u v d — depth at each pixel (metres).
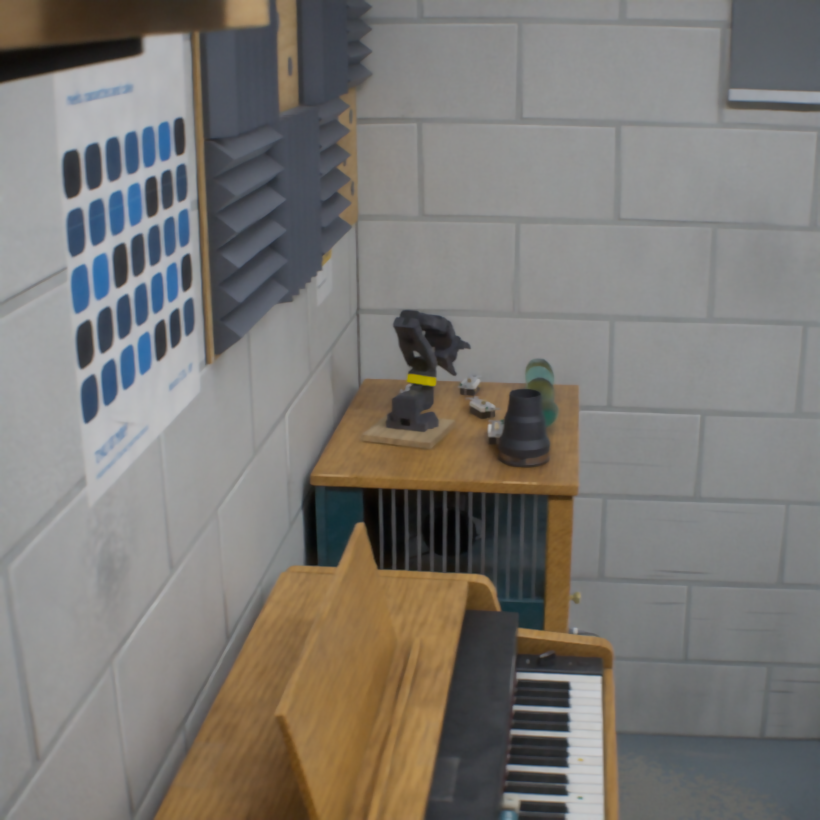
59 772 1.245
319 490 2.378
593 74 2.729
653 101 2.731
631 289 2.874
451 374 2.755
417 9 2.733
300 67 2.188
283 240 2.003
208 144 1.648
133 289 1.425
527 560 2.575
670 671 3.174
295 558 2.370
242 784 1.505
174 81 1.534
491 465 2.397
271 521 2.162
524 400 2.362
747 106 2.707
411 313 2.509
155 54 1.458
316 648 1.458
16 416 1.129
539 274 2.890
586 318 2.910
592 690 1.968
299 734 1.337
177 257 1.583
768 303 2.842
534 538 2.363
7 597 1.123
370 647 1.690
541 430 2.384
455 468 2.383
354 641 1.620
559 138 2.784
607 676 2.039
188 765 1.543
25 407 1.148
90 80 1.262
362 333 2.990
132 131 1.395
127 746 1.450
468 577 2.058
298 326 2.330
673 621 3.128
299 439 2.367
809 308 2.833
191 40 1.605
